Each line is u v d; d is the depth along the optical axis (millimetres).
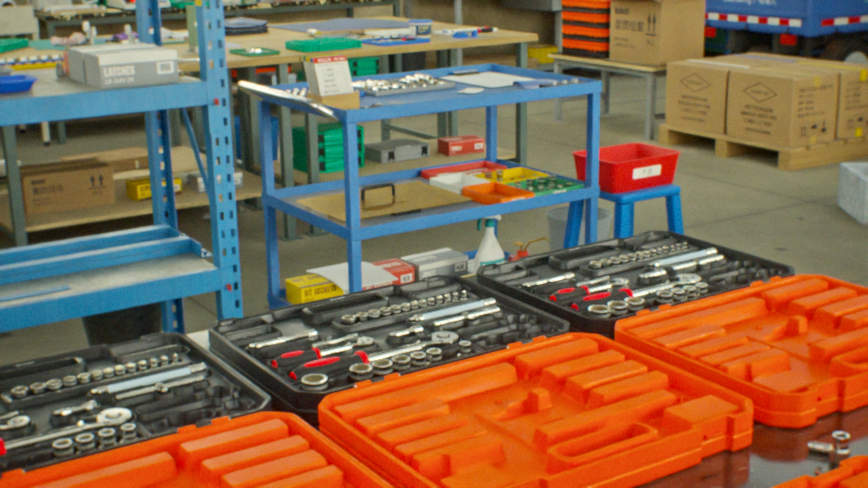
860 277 4527
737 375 1544
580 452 1336
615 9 7420
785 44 8096
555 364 1588
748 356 1572
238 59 4865
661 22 7102
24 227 4547
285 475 1271
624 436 1369
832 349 1606
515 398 1507
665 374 1516
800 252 4867
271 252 3768
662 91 9214
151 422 1427
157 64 2992
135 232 3400
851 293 1823
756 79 6466
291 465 1283
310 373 1542
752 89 6502
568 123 7905
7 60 4733
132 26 8318
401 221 3356
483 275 1937
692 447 1352
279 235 5264
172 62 3012
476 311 1781
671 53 7197
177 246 3307
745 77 6530
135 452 1331
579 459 1283
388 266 3934
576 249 2089
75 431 1390
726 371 1537
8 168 4466
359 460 1357
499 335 1684
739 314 1777
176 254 3311
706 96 6799
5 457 1330
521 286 1897
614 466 1287
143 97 2955
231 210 3159
